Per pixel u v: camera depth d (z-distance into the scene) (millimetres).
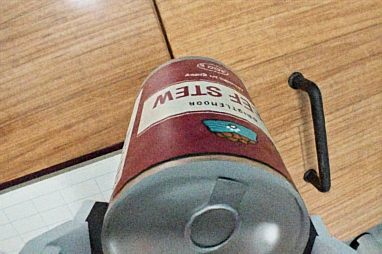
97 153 294
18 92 259
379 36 320
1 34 238
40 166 288
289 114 330
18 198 281
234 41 287
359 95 342
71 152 290
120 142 298
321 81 324
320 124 295
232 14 277
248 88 308
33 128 274
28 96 262
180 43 277
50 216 296
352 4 299
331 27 304
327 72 322
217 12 274
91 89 274
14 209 284
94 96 276
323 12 296
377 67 334
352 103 344
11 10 234
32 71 256
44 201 288
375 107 355
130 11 257
